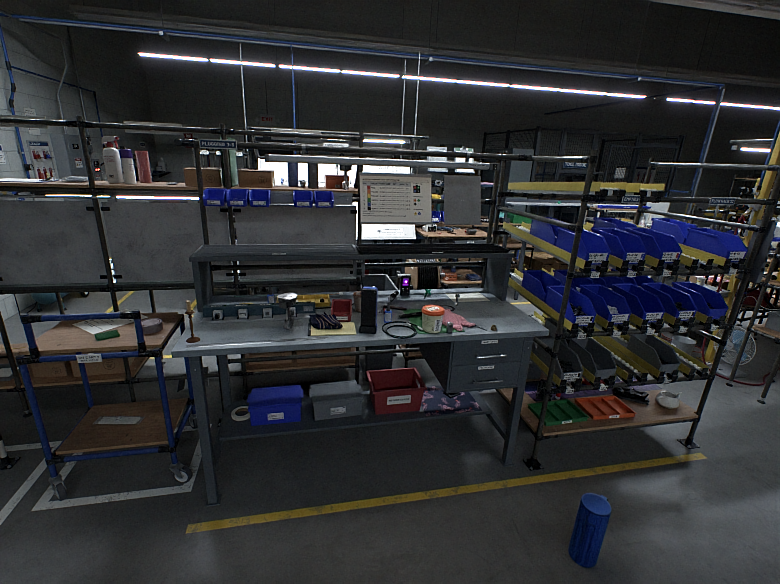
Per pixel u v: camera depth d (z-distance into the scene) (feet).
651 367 7.877
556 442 8.517
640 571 5.865
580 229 6.309
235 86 27.880
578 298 7.350
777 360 9.904
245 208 8.286
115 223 7.877
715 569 5.940
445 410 8.335
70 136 16.609
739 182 39.281
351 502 6.831
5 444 7.823
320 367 9.736
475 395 8.925
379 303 7.681
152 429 7.159
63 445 6.692
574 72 17.670
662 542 6.335
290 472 7.423
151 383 10.050
